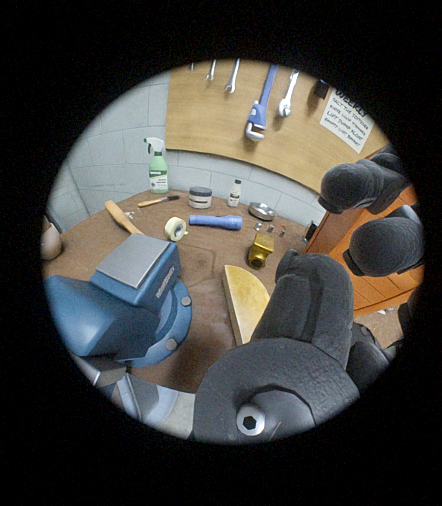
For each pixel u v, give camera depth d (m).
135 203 0.340
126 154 0.388
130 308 0.060
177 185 0.537
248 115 0.284
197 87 0.204
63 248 0.121
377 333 0.158
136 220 0.266
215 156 0.430
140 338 0.063
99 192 0.535
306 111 0.231
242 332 0.120
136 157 0.409
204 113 0.284
